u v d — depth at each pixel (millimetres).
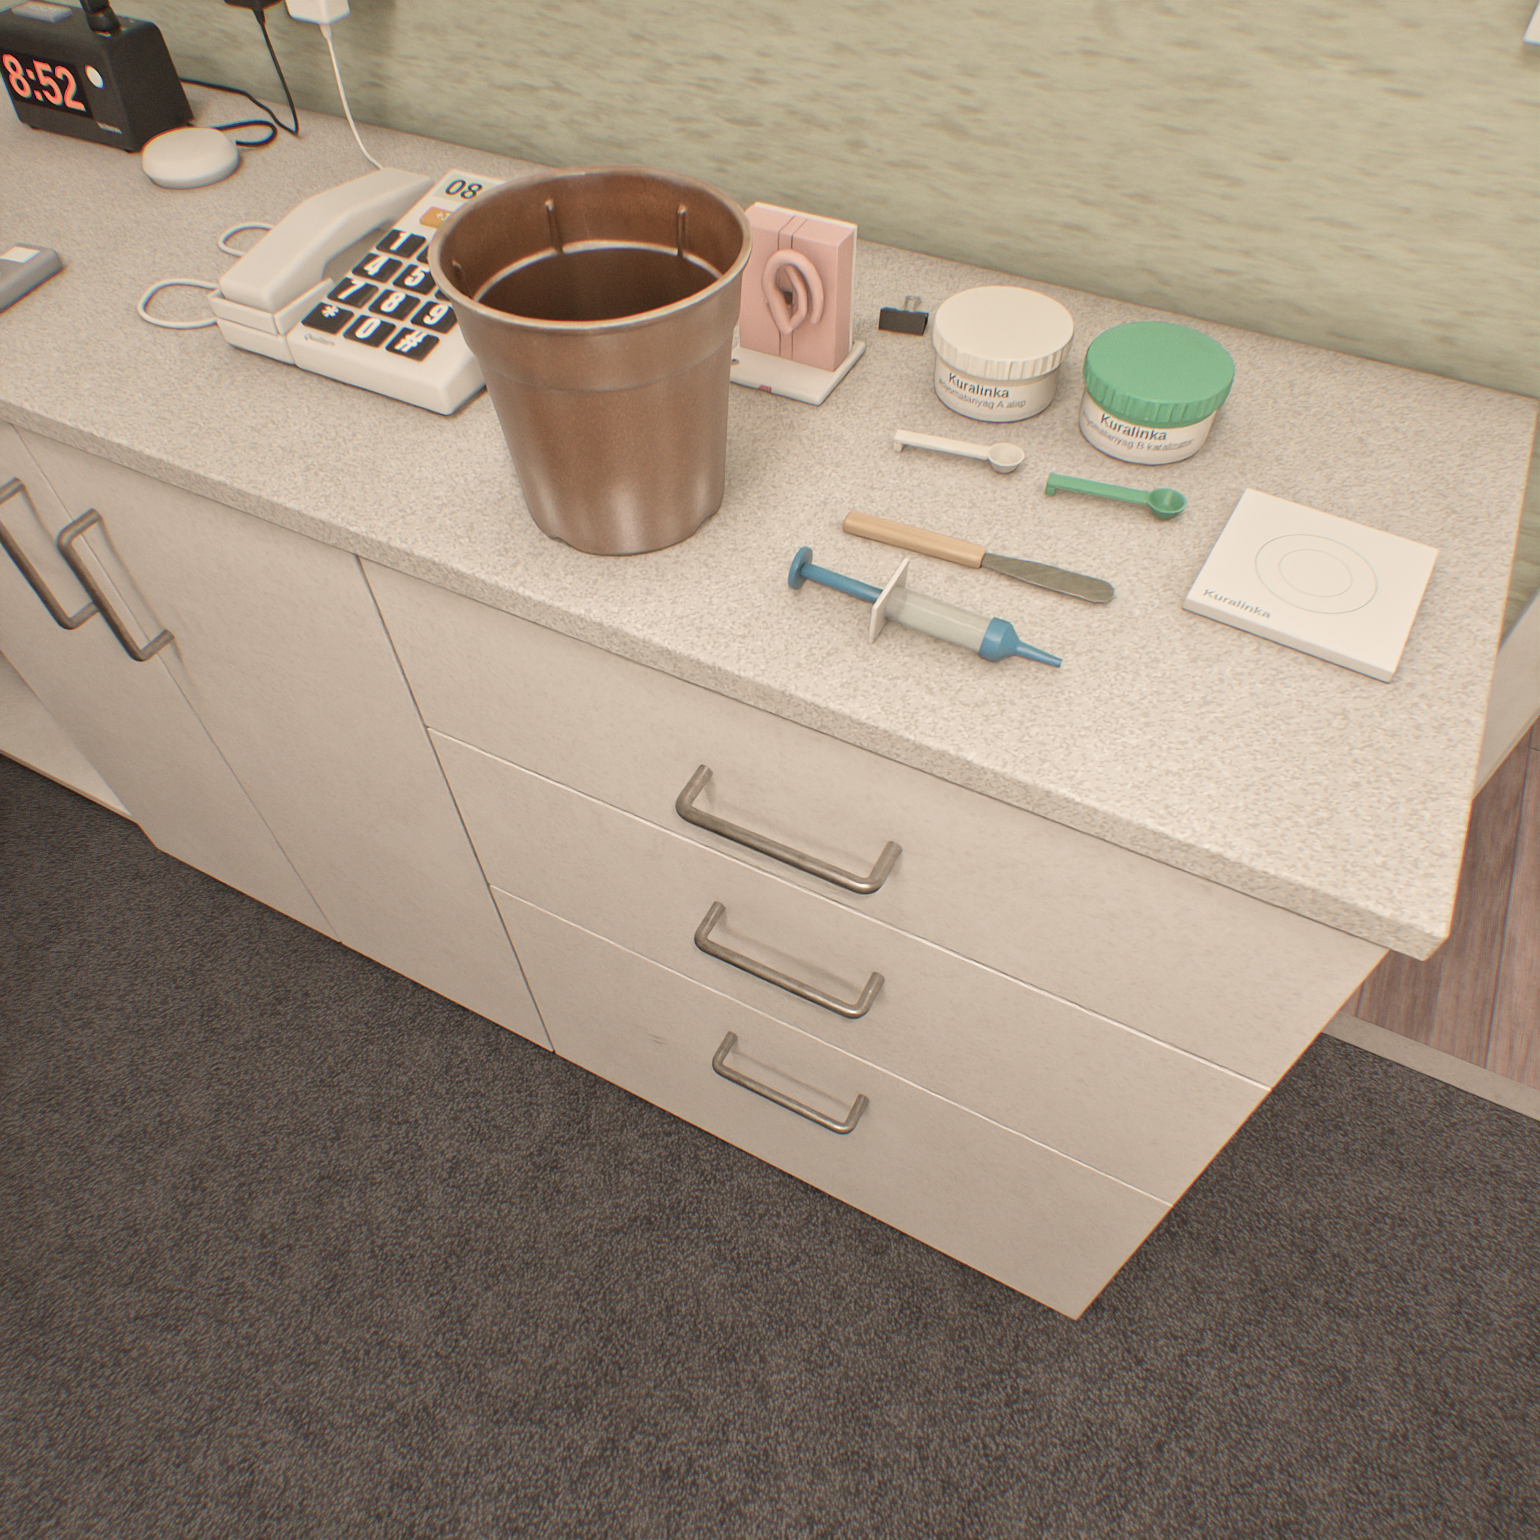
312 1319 1226
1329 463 700
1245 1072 665
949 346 704
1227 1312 1215
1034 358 689
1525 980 1450
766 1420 1160
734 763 684
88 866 1597
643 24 843
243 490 706
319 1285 1248
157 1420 1168
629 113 901
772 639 614
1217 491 685
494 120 965
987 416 725
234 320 771
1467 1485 1114
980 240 841
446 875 1058
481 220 600
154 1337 1217
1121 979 656
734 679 606
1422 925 499
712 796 725
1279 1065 643
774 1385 1179
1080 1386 1174
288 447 728
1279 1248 1254
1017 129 772
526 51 904
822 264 700
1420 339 748
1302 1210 1279
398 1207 1298
